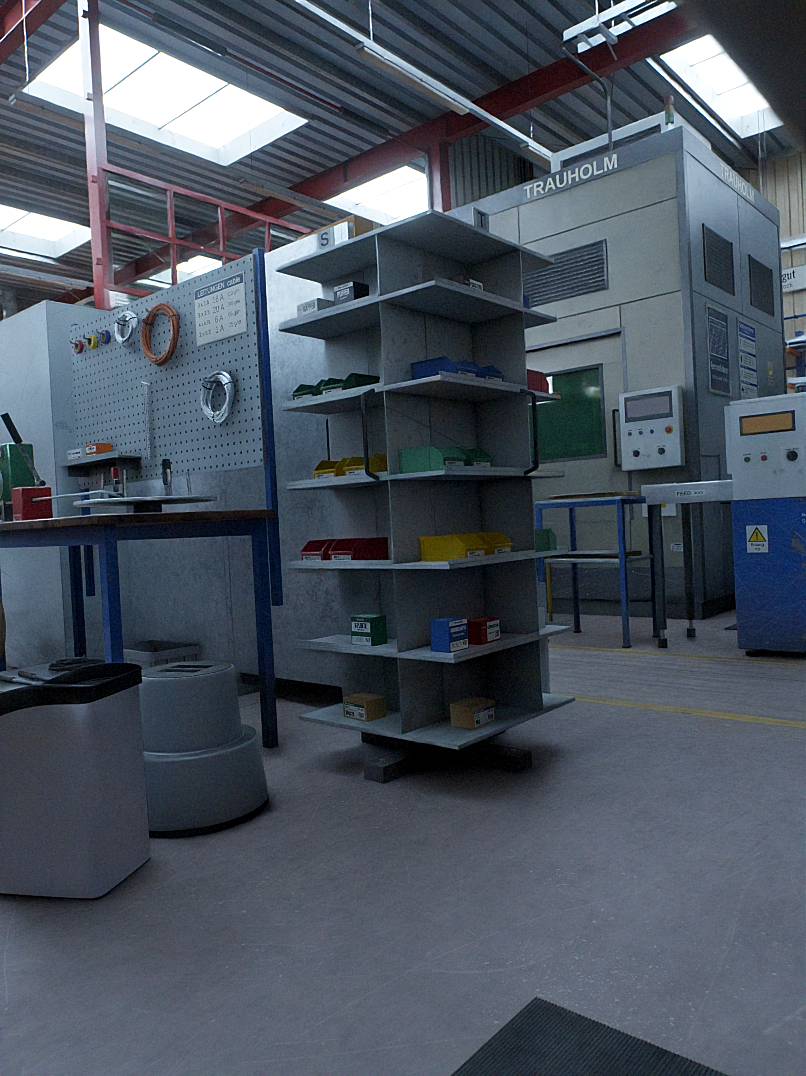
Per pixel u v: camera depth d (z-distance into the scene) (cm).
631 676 372.2
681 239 536.7
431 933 151.4
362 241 236.5
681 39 849.2
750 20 11.5
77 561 372.1
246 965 143.7
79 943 154.4
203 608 396.4
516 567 257.4
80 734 172.3
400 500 235.4
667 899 159.8
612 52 879.4
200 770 207.5
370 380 254.7
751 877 167.3
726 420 405.6
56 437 418.3
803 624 386.2
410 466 229.9
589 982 133.1
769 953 138.9
